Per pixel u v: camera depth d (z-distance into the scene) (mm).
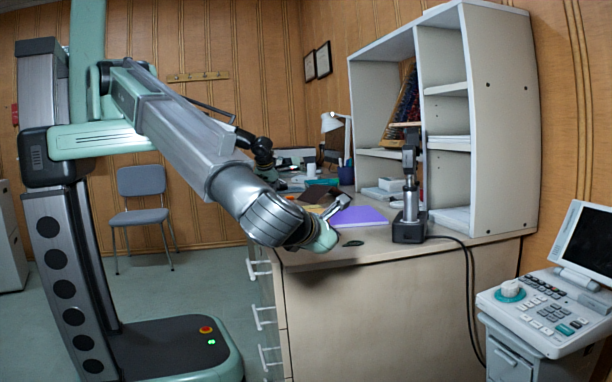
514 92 756
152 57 2750
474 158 765
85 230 1146
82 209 1133
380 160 1521
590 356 531
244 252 2994
